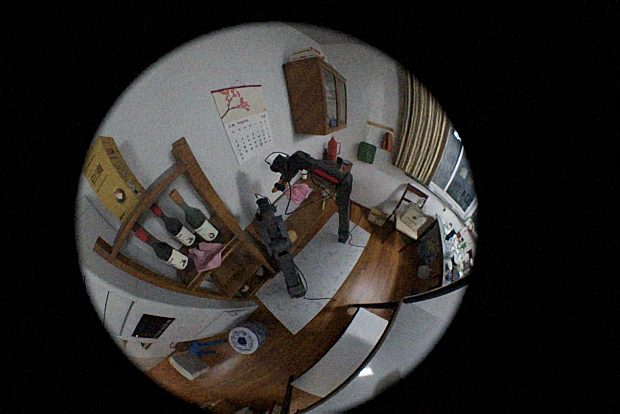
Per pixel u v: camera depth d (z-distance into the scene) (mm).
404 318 237
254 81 332
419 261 880
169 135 258
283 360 709
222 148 486
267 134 629
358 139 1047
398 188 1021
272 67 298
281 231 383
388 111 476
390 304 418
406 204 1024
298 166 438
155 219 364
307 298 529
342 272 573
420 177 604
